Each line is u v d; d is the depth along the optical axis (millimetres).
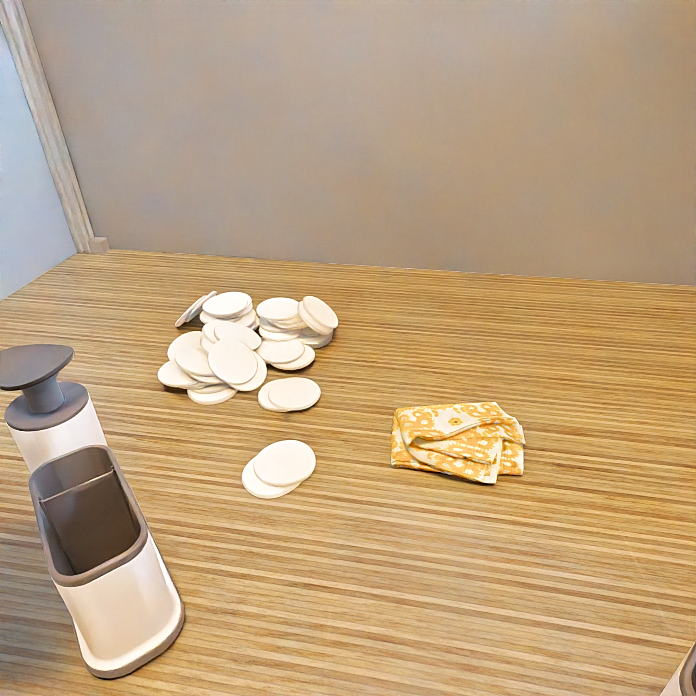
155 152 1001
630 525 525
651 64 796
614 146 863
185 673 412
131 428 650
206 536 516
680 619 446
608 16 773
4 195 927
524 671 411
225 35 871
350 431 642
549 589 468
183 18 869
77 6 887
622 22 774
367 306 911
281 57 874
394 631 437
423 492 560
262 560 493
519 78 833
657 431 639
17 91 938
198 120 954
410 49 837
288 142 948
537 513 537
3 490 569
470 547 503
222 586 472
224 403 689
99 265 1064
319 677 408
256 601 460
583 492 560
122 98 957
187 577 480
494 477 565
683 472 584
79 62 936
